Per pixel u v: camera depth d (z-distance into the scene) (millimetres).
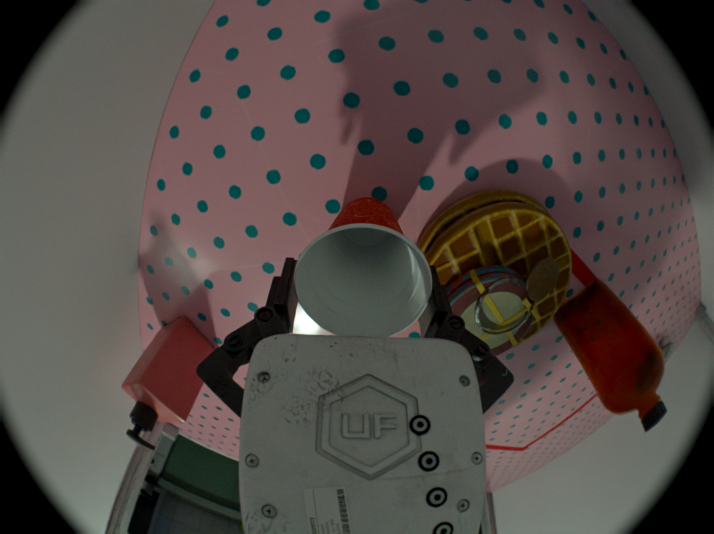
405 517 62
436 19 155
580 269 261
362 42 173
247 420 87
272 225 259
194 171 233
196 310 321
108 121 131
